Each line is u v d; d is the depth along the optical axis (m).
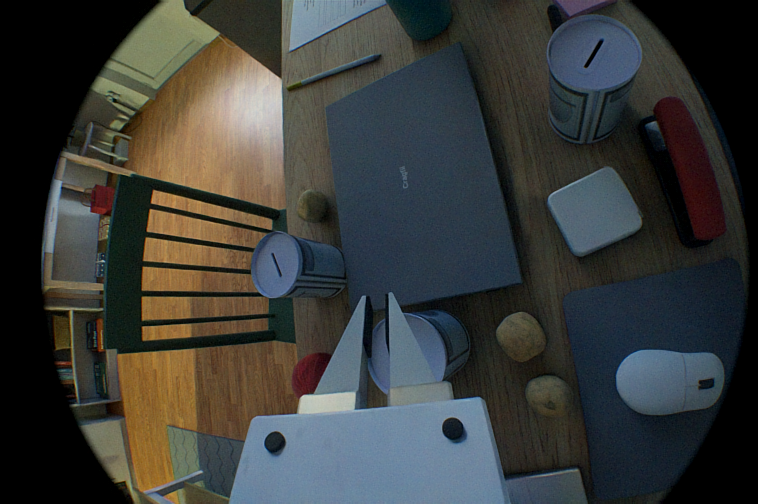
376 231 0.412
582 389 0.308
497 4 0.388
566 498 0.294
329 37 0.519
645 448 0.273
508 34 0.378
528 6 0.368
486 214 0.350
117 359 2.335
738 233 0.253
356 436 0.087
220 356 1.689
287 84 0.553
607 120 0.282
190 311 1.856
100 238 2.341
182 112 2.172
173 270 1.988
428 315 0.314
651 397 0.250
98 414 2.264
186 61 2.266
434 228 0.376
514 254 0.333
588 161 0.327
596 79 0.238
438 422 0.088
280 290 0.371
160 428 1.951
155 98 2.463
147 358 2.078
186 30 1.967
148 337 2.088
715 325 0.256
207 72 2.079
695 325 0.266
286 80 0.556
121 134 2.524
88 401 2.085
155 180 0.648
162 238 0.672
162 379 1.963
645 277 0.291
